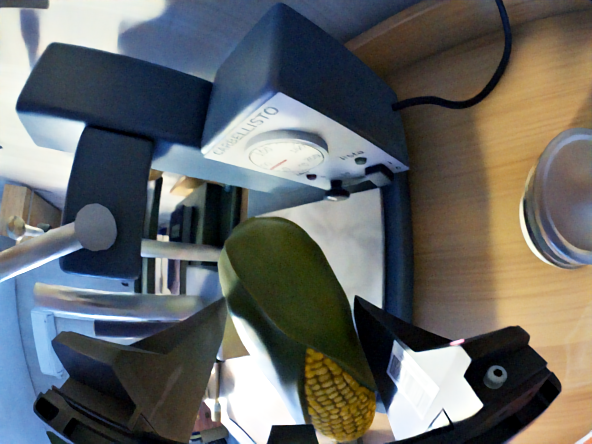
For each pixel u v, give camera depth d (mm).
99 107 122
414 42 183
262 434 314
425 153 201
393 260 184
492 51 142
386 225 194
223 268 114
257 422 331
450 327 157
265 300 97
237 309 104
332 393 85
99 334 446
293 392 86
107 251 120
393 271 182
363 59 220
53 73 94
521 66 120
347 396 85
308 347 90
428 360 54
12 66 132
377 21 193
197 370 76
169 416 52
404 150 177
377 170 171
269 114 114
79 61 108
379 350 83
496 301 132
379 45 197
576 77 75
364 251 201
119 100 133
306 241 124
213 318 95
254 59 113
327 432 82
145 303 153
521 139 129
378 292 183
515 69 126
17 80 162
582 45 57
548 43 90
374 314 92
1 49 91
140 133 146
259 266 104
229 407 415
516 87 128
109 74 126
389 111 172
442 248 178
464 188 169
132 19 166
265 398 324
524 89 122
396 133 172
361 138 136
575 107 83
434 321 170
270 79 97
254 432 333
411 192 209
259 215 338
